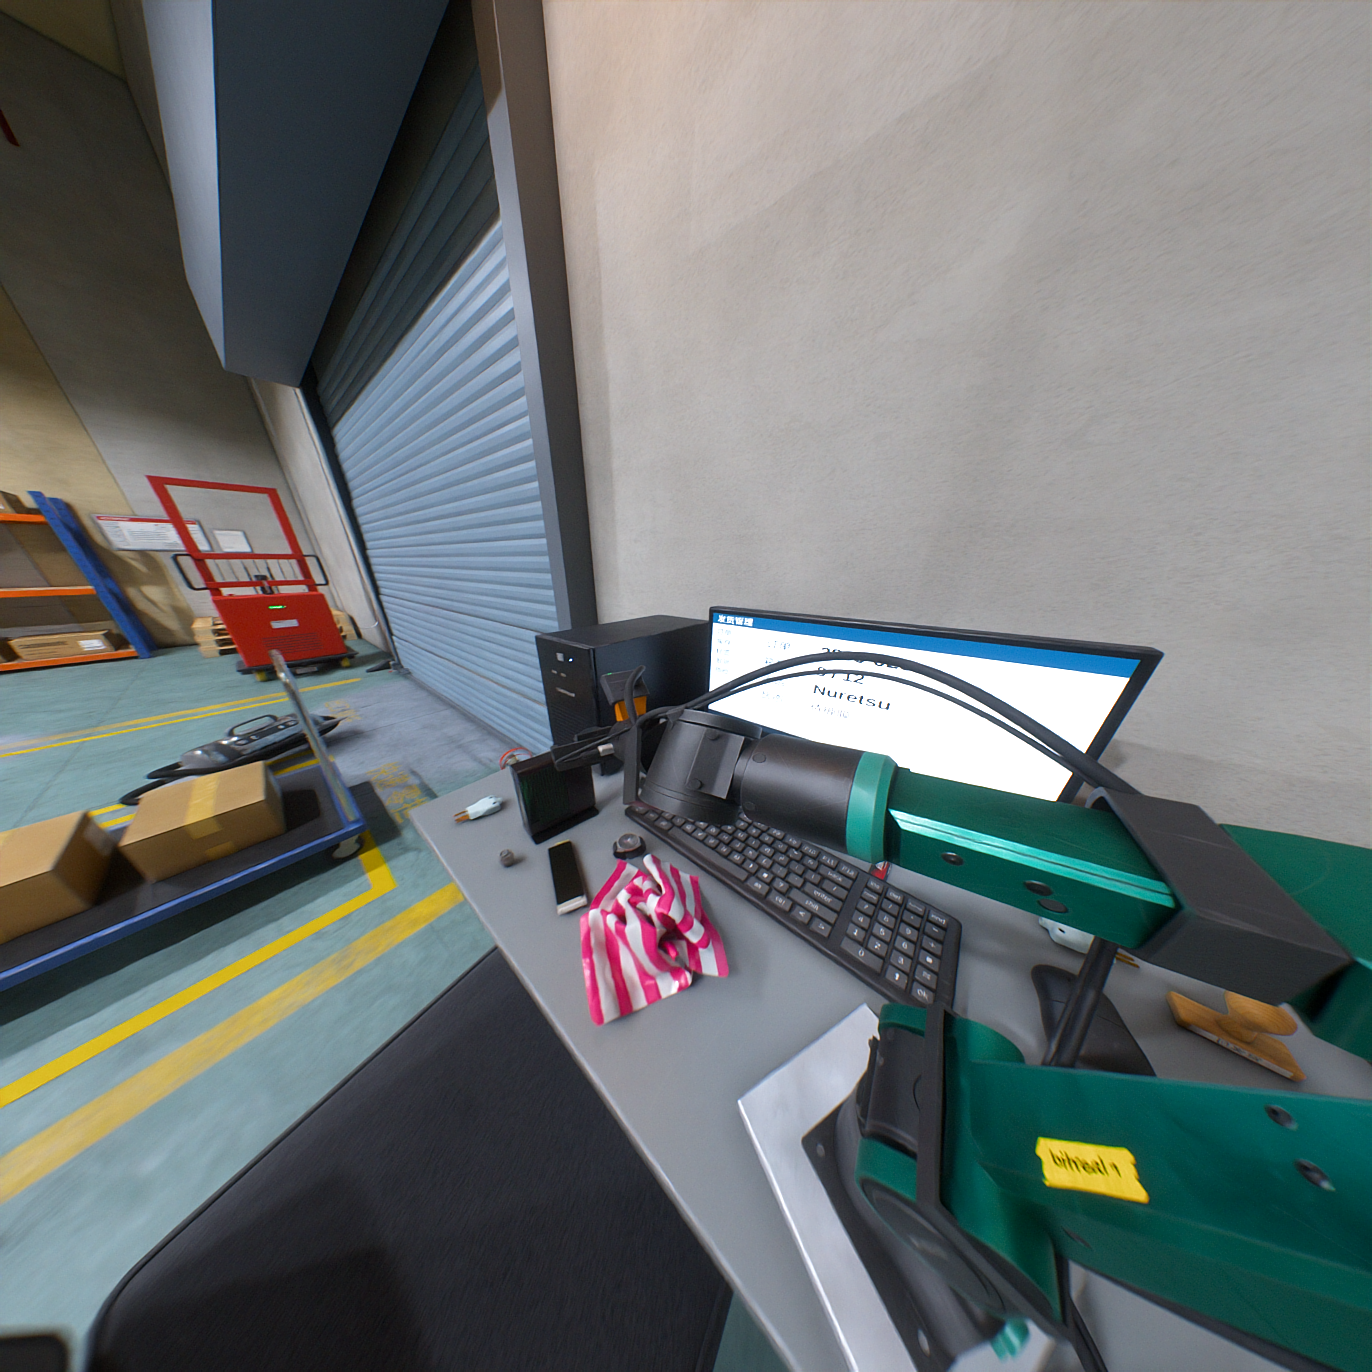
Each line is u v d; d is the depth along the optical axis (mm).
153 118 2875
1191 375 391
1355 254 322
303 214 1134
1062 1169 141
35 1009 784
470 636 1860
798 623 562
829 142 509
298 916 990
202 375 3693
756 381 670
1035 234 425
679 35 579
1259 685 426
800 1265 212
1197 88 342
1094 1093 152
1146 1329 194
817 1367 185
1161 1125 134
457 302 1118
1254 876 91
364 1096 420
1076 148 391
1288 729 423
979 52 410
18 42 2720
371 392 1789
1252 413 376
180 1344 288
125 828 1138
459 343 1160
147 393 3492
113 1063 700
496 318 1009
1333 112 310
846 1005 336
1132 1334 193
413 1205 350
